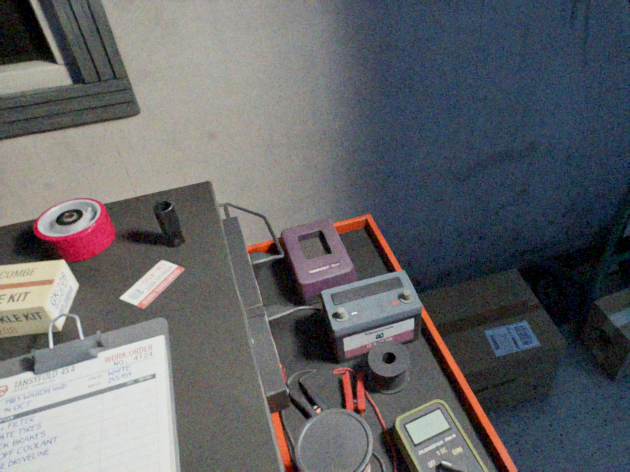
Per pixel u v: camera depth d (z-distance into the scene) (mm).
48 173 1151
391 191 1594
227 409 638
